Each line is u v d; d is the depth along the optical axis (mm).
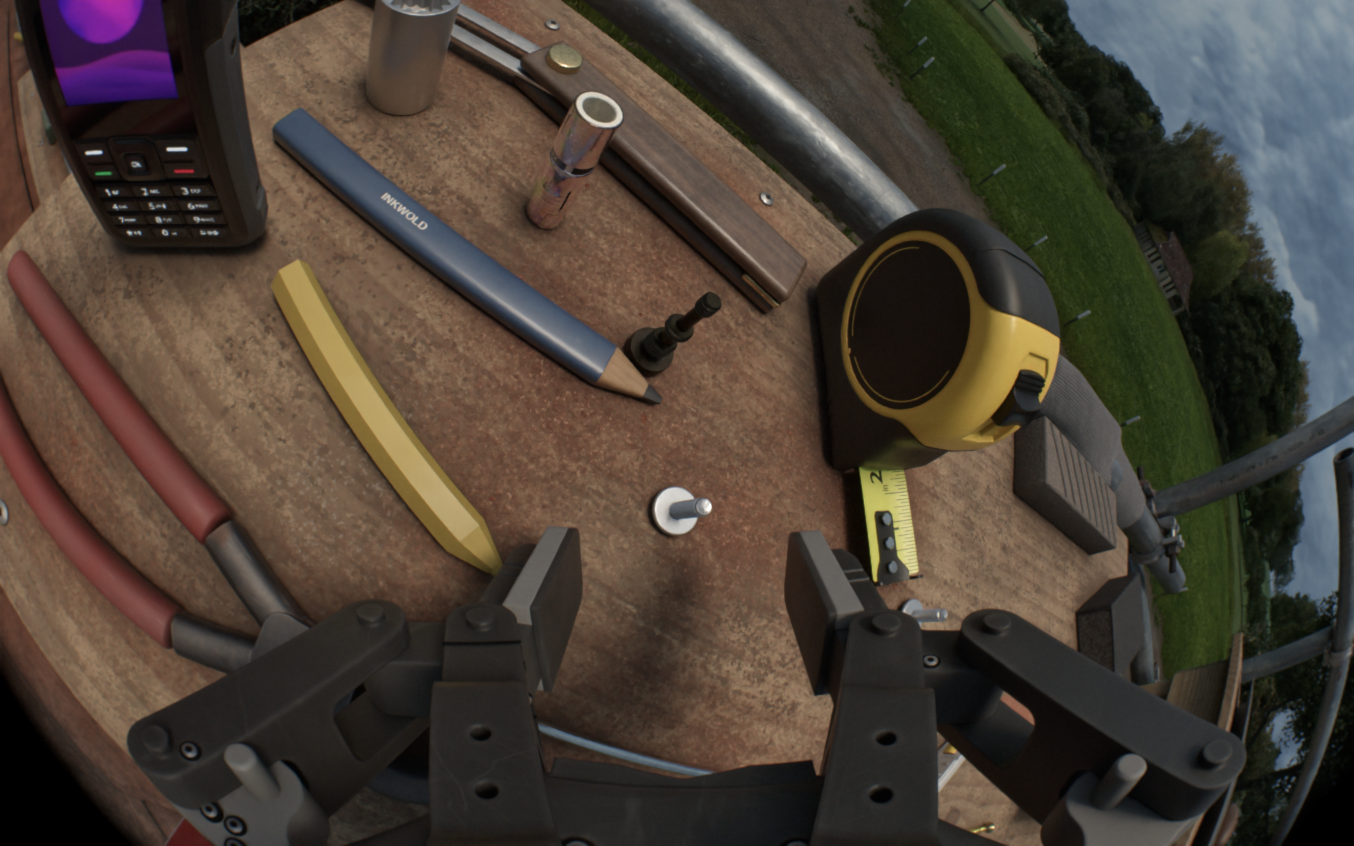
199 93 61
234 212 93
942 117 11041
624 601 128
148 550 57
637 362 164
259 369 101
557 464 139
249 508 84
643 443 158
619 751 97
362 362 115
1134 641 224
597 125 135
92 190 57
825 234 266
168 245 89
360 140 148
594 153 145
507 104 192
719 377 186
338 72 153
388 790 55
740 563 153
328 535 94
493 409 136
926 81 12142
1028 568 234
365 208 134
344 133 146
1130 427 10445
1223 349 36325
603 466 147
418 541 107
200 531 64
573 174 151
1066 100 34229
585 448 146
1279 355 32522
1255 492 43087
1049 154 19390
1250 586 29121
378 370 122
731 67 319
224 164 79
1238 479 386
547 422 144
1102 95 40745
